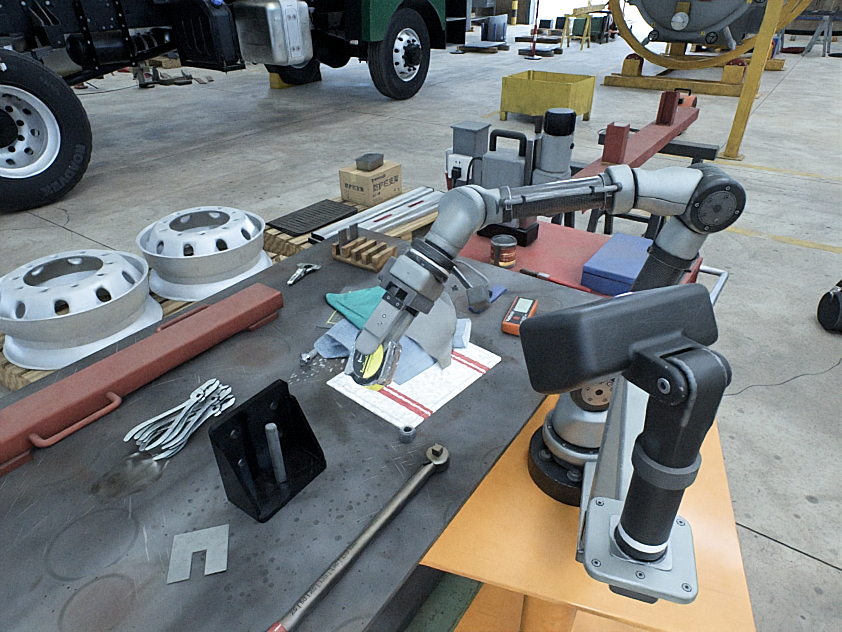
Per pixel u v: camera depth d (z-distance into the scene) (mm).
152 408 964
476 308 691
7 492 814
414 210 3400
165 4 5051
